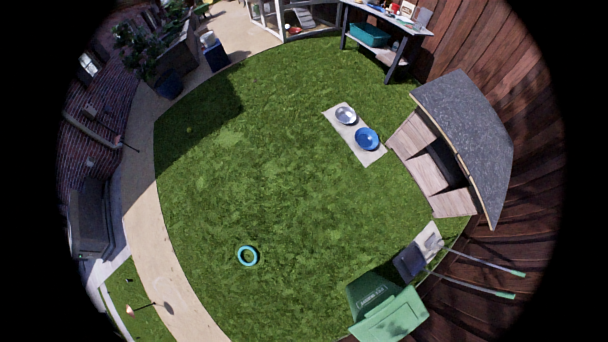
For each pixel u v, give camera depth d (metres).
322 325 0.798
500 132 0.615
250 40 1.884
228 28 2.215
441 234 0.997
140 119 1.476
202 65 1.735
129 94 1.582
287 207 1.107
